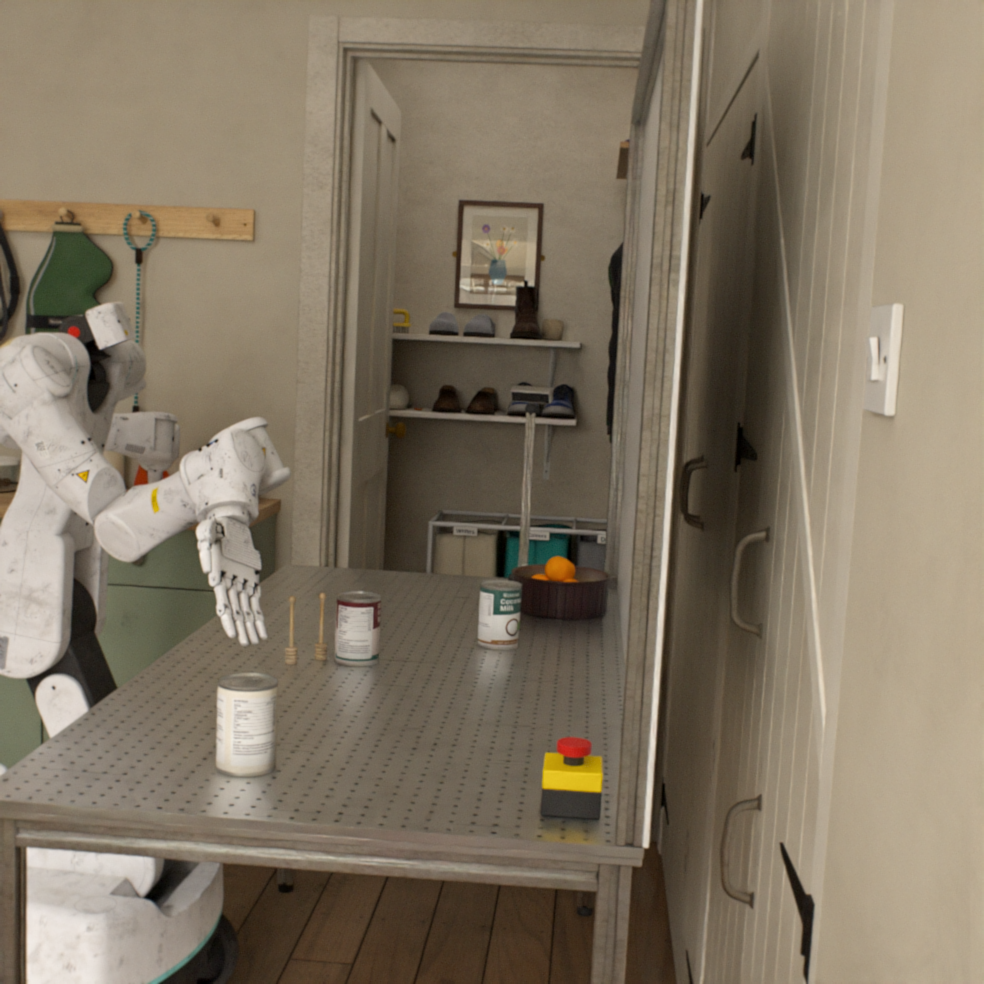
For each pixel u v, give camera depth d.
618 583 2.881
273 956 2.786
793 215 1.682
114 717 1.829
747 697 1.866
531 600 2.622
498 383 4.831
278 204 3.421
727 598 2.164
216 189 3.429
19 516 2.208
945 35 0.938
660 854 3.450
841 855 1.138
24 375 1.978
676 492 3.429
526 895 3.156
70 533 2.245
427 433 4.871
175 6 3.384
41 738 3.221
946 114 0.924
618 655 2.336
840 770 1.164
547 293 4.782
